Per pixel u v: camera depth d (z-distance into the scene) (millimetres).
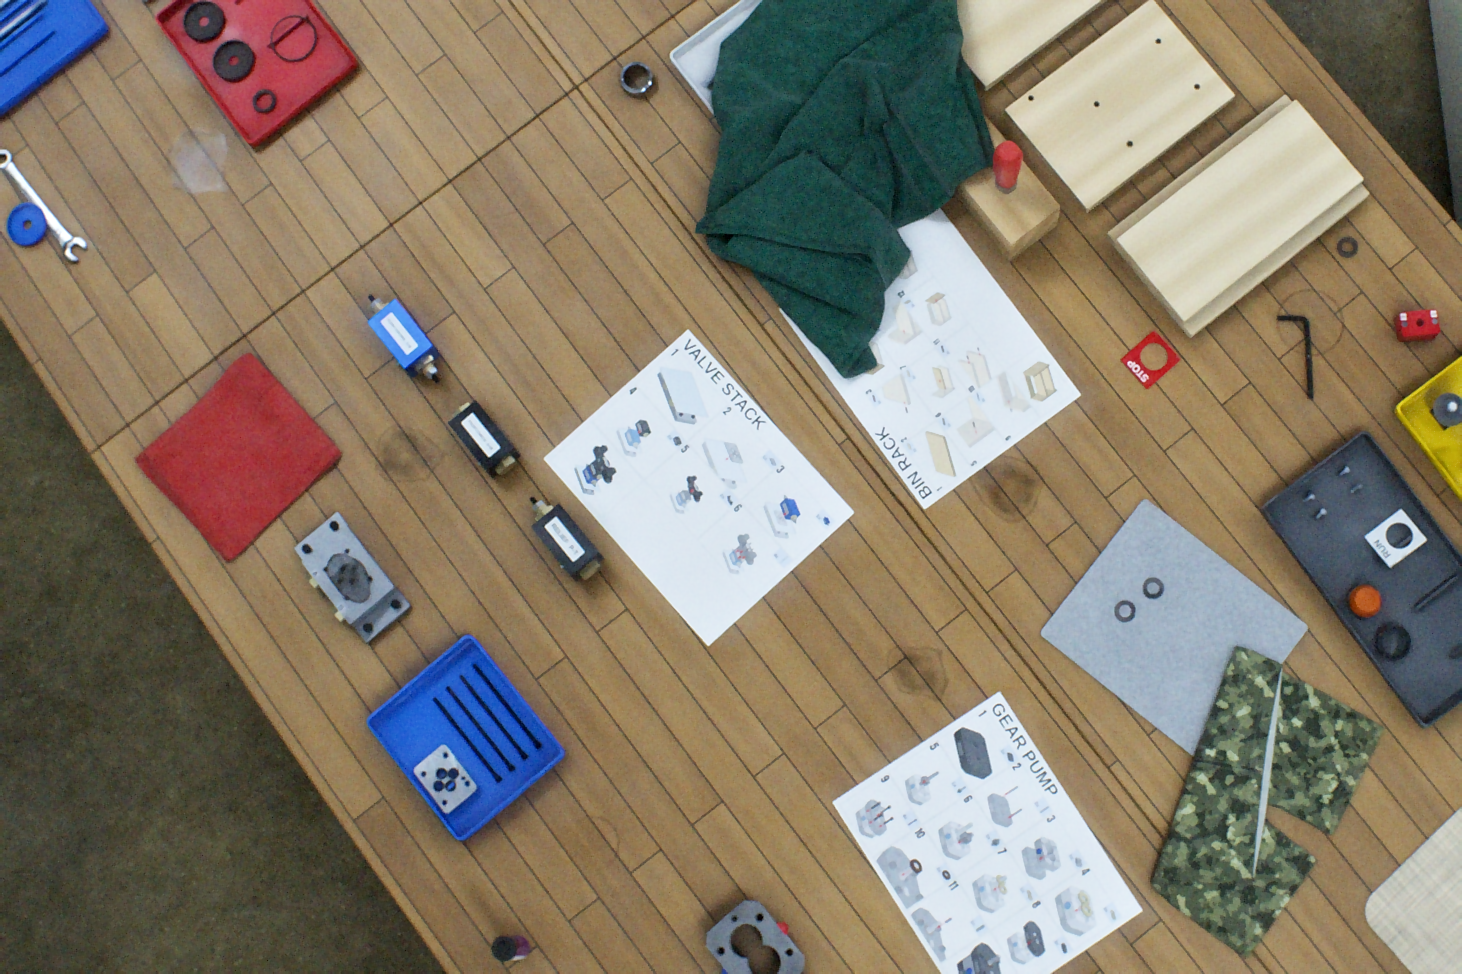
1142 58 2692
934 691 2533
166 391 2618
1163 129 2671
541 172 2679
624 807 2503
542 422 2607
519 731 2520
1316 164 2644
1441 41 3616
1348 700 2528
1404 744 2516
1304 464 2592
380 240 2660
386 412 2611
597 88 2703
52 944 3336
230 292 2646
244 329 2635
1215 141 2684
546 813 2502
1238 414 2606
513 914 2475
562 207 2668
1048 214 2591
